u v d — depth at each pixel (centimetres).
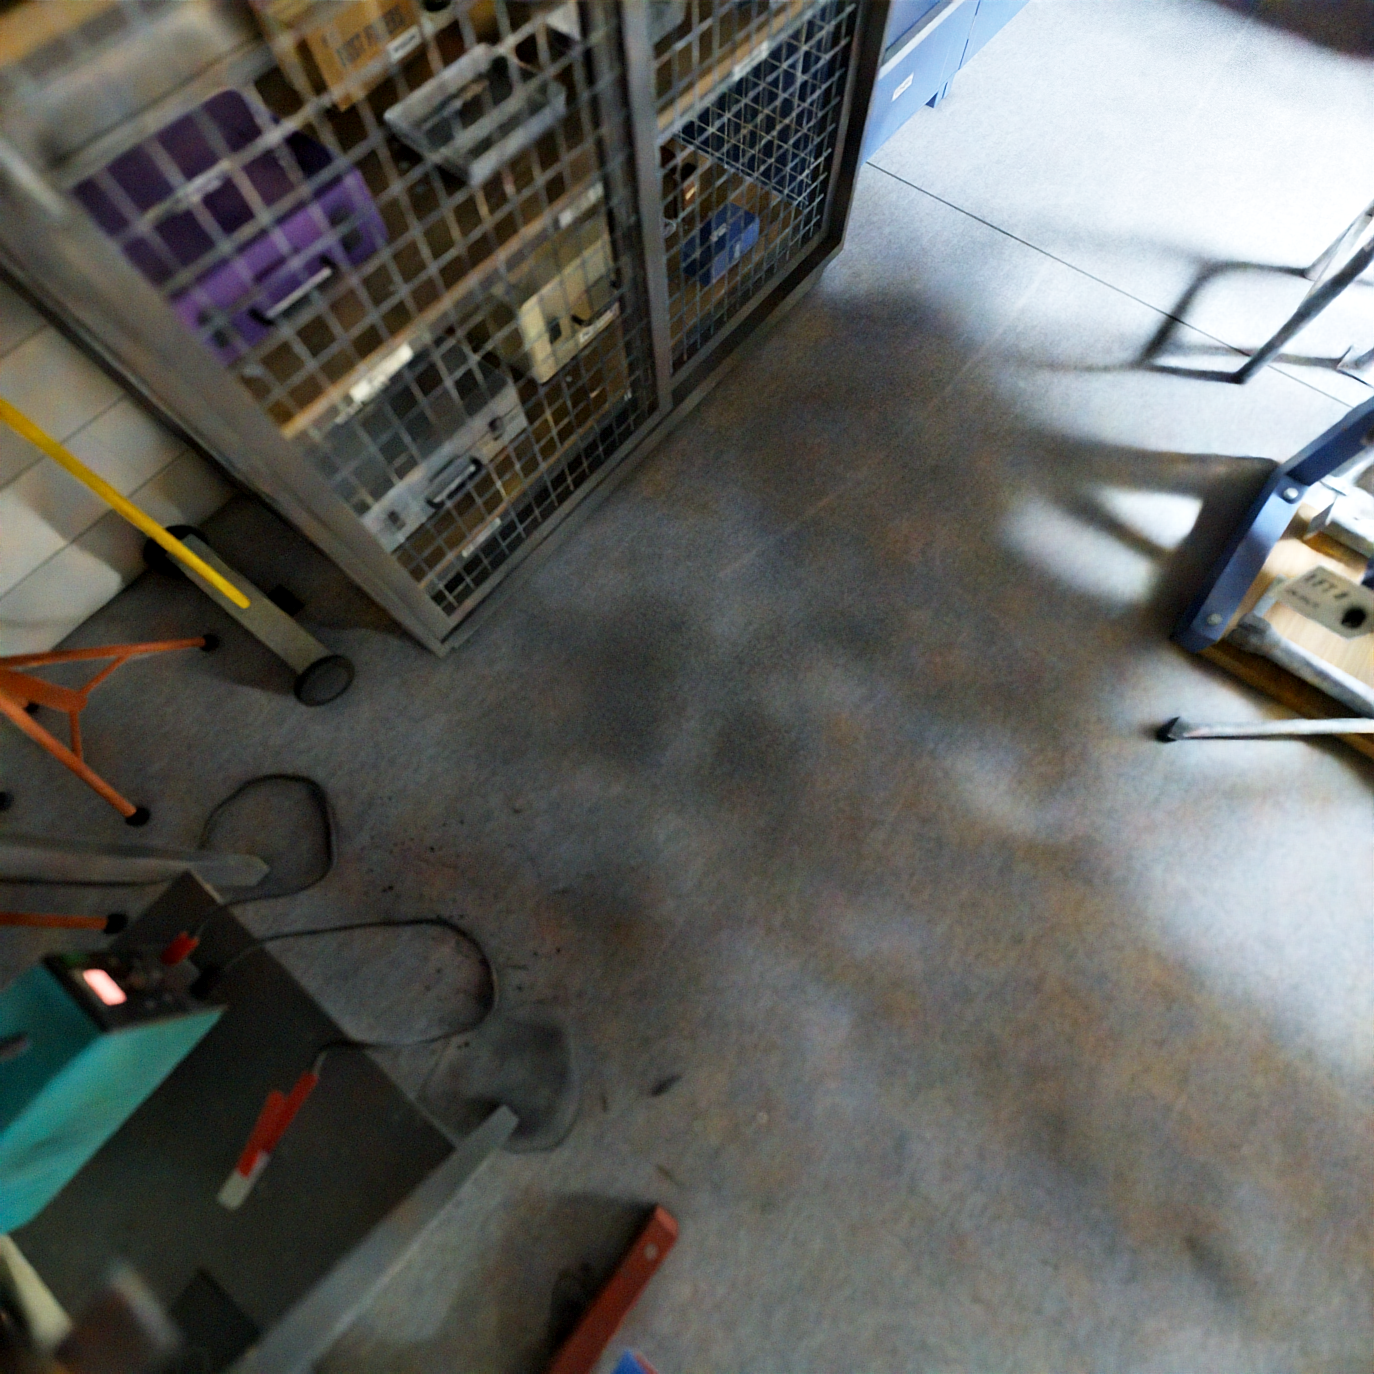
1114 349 170.4
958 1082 117.3
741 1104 116.4
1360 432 134.5
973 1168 113.1
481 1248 110.1
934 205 187.8
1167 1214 110.9
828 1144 114.4
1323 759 135.5
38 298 107.0
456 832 132.1
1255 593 143.5
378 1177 95.7
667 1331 106.4
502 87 113.6
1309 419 162.7
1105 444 161.0
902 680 141.7
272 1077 100.0
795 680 142.0
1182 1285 107.8
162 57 53.9
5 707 113.7
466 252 101.5
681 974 123.3
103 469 132.8
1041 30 212.4
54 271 55.4
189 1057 100.9
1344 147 193.5
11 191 51.3
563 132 110.1
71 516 133.3
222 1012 102.9
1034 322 173.6
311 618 147.7
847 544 152.6
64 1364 39.2
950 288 177.7
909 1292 107.7
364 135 110.2
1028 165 192.6
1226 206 186.4
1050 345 171.0
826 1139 114.6
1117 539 152.4
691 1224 110.9
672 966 123.8
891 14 128.4
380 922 124.7
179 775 136.4
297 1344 55.2
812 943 124.9
